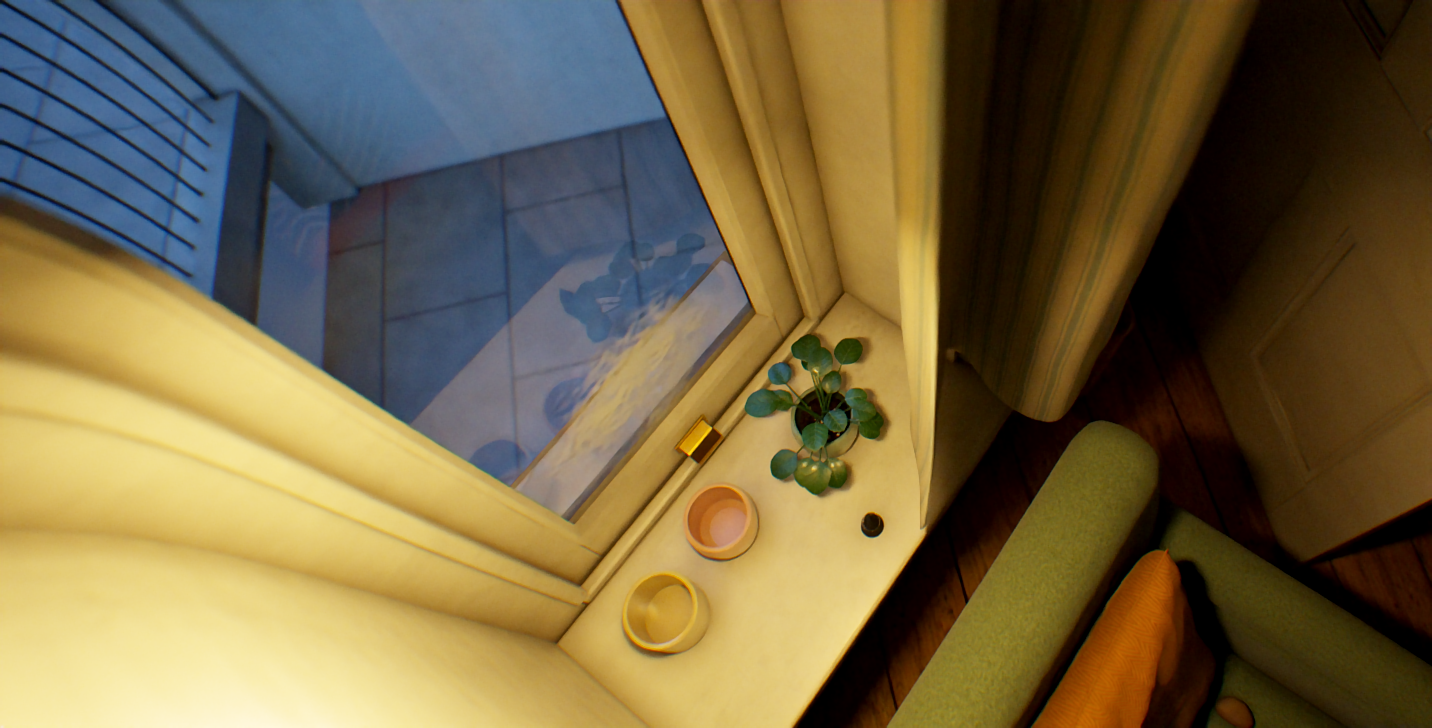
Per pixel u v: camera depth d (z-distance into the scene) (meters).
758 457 1.135
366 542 0.652
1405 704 1.067
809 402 1.110
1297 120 1.315
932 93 0.468
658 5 0.651
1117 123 0.557
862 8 0.683
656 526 1.097
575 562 1.011
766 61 0.779
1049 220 0.709
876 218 0.976
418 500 0.709
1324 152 1.264
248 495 0.531
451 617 0.798
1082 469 1.007
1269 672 1.246
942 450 1.134
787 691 1.008
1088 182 0.628
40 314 0.401
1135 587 1.007
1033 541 0.973
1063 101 0.587
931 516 1.097
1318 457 1.500
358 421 0.608
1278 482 1.647
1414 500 1.222
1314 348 1.436
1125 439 1.022
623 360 0.907
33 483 0.426
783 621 1.043
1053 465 1.791
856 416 1.050
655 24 0.662
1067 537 0.966
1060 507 0.987
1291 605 1.113
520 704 0.714
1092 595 0.964
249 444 0.510
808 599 1.054
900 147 0.536
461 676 0.667
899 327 1.215
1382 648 1.093
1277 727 1.191
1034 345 0.910
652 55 0.690
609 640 1.035
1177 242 1.868
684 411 1.065
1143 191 0.599
